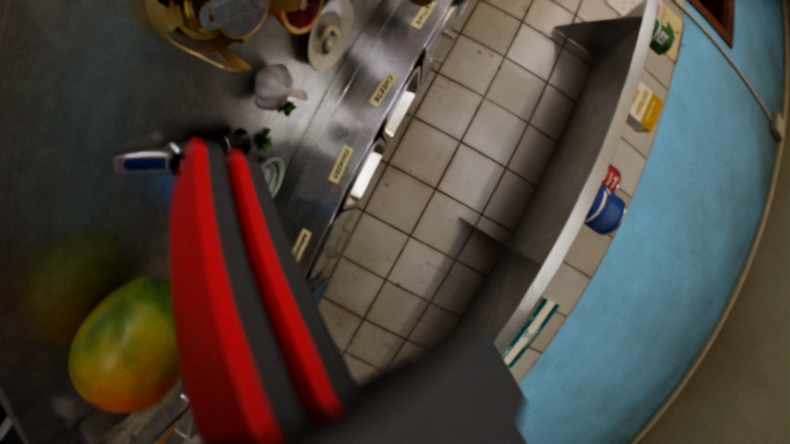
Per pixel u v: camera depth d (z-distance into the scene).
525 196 0.704
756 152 0.608
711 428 0.486
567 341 0.740
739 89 0.589
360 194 0.670
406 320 0.760
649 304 0.710
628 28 0.465
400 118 0.645
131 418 0.229
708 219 0.662
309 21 0.265
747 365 0.482
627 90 0.409
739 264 0.663
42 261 0.108
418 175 0.716
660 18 0.596
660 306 0.708
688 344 0.714
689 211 0.667
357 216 0.737
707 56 0.593
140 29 0.124
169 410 0.330
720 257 0.670
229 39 0.203
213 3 0.129
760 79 0.563
